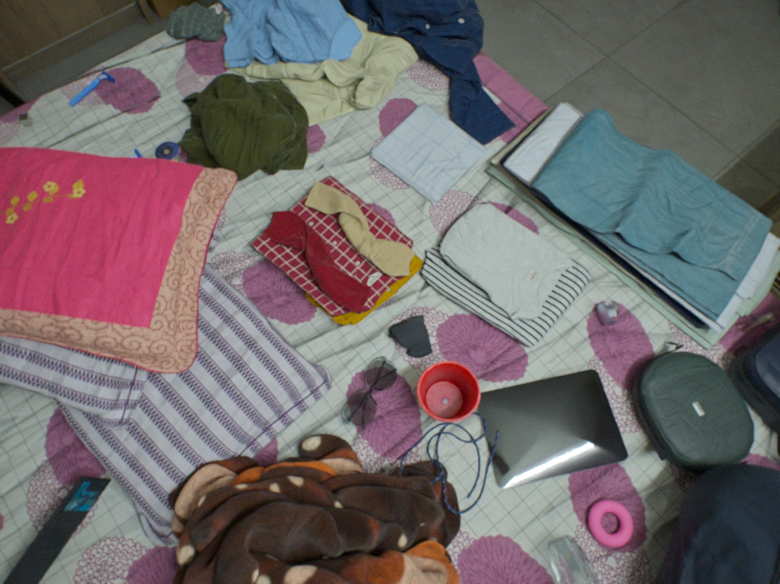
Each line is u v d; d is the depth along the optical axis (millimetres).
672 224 1039
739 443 899
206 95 1185
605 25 2051
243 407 911
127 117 1242
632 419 975
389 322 1045
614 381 1002
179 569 785
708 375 944
